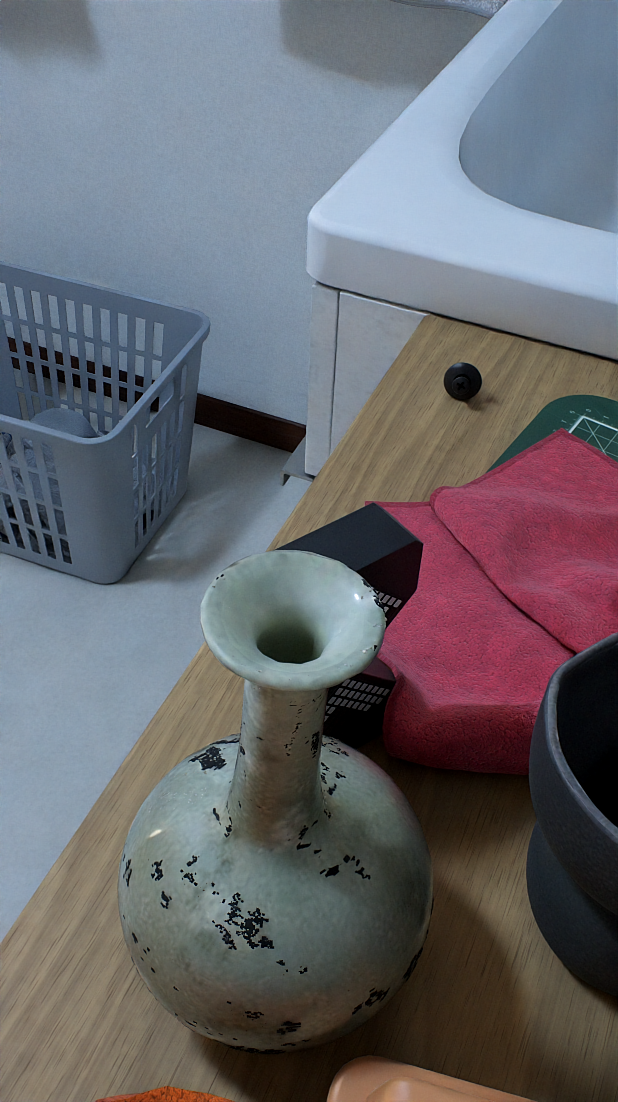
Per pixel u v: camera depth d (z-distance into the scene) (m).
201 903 0.288
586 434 0.549
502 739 0.386
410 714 0.393
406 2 1.181
